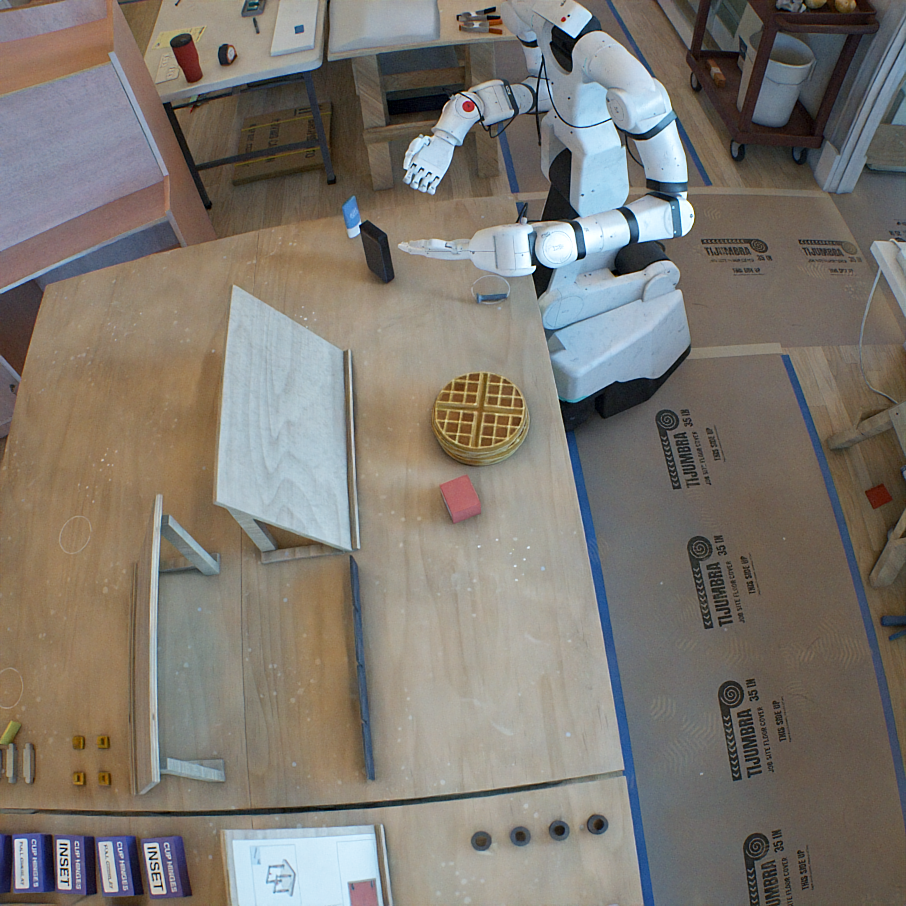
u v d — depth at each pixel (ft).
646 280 6.874
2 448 8.116
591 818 3.727
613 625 7.069
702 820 6.311
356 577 4.246
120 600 4.311
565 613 4.220
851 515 7.440
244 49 7.355
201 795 3.845
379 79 8.229
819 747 6.509
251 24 7.626
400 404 4.786
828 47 8.320
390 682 4.091
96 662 4.155
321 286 5.217
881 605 7.035
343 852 3.478
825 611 7.039
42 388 4.998
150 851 3.588
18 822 3.745
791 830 6.213
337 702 4.052
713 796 6.393
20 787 3.832
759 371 8.170
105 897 3.586
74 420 4.859
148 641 3.295
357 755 3.935
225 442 3.707
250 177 9.638
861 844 6.097
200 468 4.654
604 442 7.838
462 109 4.605
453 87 9.927
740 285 8.691
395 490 4.547
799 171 9.661
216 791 3.855
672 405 8.002
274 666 4.138
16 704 4.043
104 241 6.329
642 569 7.279
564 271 6.367
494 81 4.611
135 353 5.065
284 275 5.281
